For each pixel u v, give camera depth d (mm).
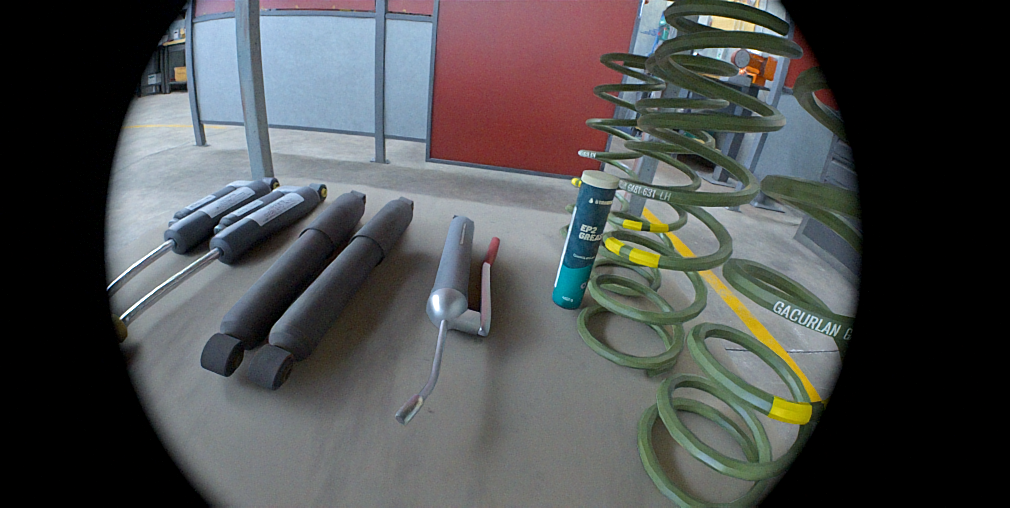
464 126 1847
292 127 1914
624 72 722
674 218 1733
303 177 1620
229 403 339
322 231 600
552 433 367
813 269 1377
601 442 361
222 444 296
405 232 767
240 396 350
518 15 1584
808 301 289
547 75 1710
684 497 288
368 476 300
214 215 629
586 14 1566
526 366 454
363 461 313
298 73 1782
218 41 1689
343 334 464
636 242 518
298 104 1862
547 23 1595
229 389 355
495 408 389
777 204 2427
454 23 1612
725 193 332
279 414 341
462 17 1597
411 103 1848
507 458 335
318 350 432
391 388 396
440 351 412
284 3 1609
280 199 706
